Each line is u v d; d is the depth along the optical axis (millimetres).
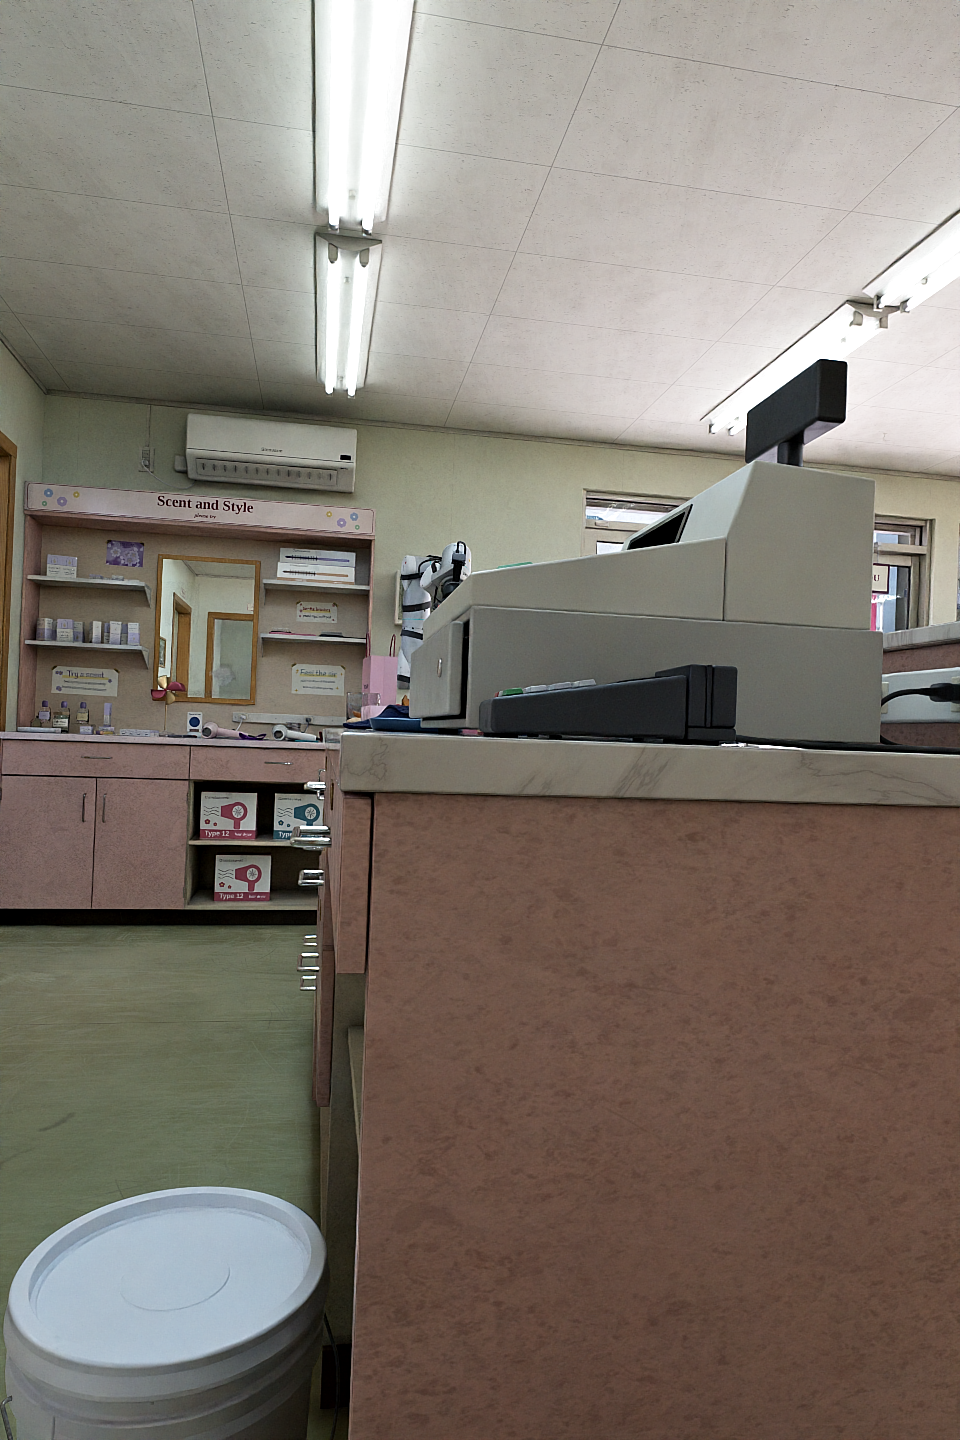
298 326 3565
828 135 2333
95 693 4376
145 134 2432
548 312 3367
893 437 4579
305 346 3750
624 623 712
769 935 587
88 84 2248
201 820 4138
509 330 3530
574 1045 565
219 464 4317
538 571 705
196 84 2234
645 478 4875
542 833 561
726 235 2811
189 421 4262
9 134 2453
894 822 603
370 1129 543
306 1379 906
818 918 593
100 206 2782
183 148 2485
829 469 5060
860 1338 599
